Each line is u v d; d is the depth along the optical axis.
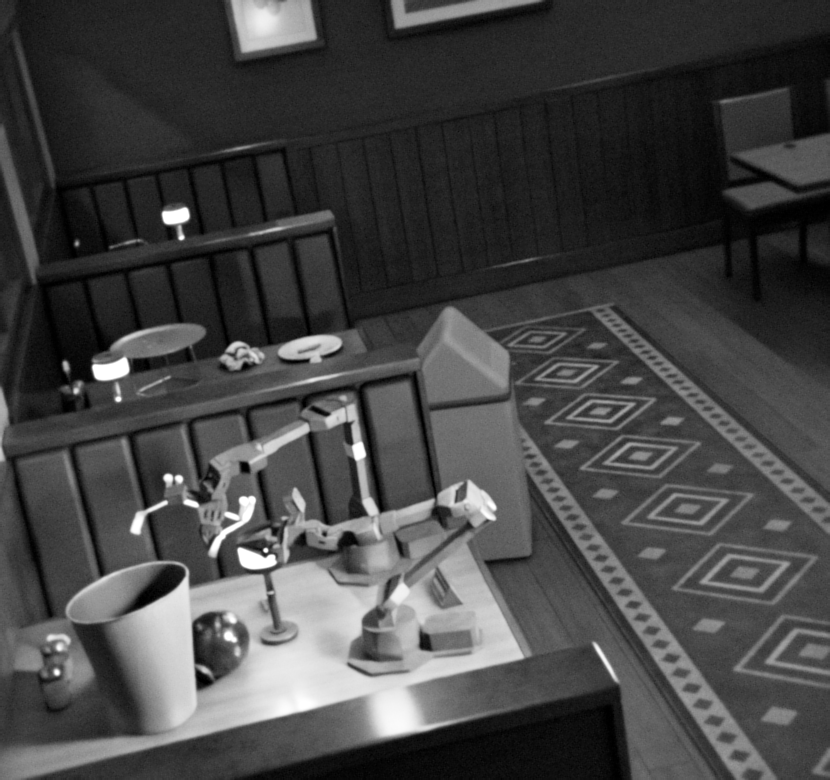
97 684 3.421
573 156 8.037
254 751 2.507
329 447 4.236
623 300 7.718
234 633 3.306
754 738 4.100
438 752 2.553
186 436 4.167
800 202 7.228
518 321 7.674
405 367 4.199
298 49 7.588
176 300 5.908
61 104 7.502
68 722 3.290
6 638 3.531
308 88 7.684
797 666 4.387
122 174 7.458
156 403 4.183
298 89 7.677
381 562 3.674
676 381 6.564
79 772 2.536
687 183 8.200
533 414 6.471
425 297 8.146
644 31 7.895
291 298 5.937
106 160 7.626
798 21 8.025
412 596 3.564
